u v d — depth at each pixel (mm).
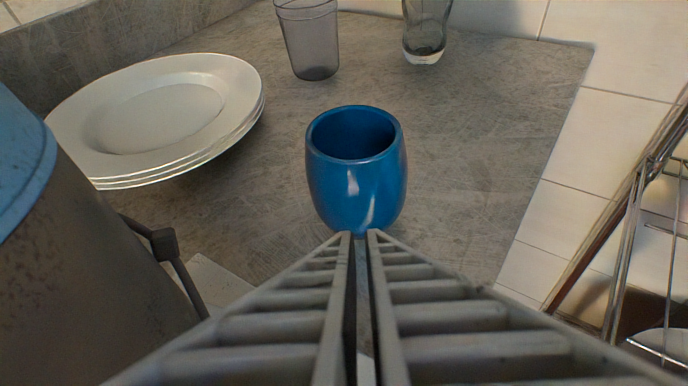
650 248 676
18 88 489
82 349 94
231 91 446
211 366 51
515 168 355
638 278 734
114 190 387
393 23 620
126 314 108
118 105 469
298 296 73
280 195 359
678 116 495
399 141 253
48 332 85
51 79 515
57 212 87
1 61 465
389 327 55
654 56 489
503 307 60
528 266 889
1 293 74
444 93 457
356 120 295
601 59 525
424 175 360
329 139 303
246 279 296
